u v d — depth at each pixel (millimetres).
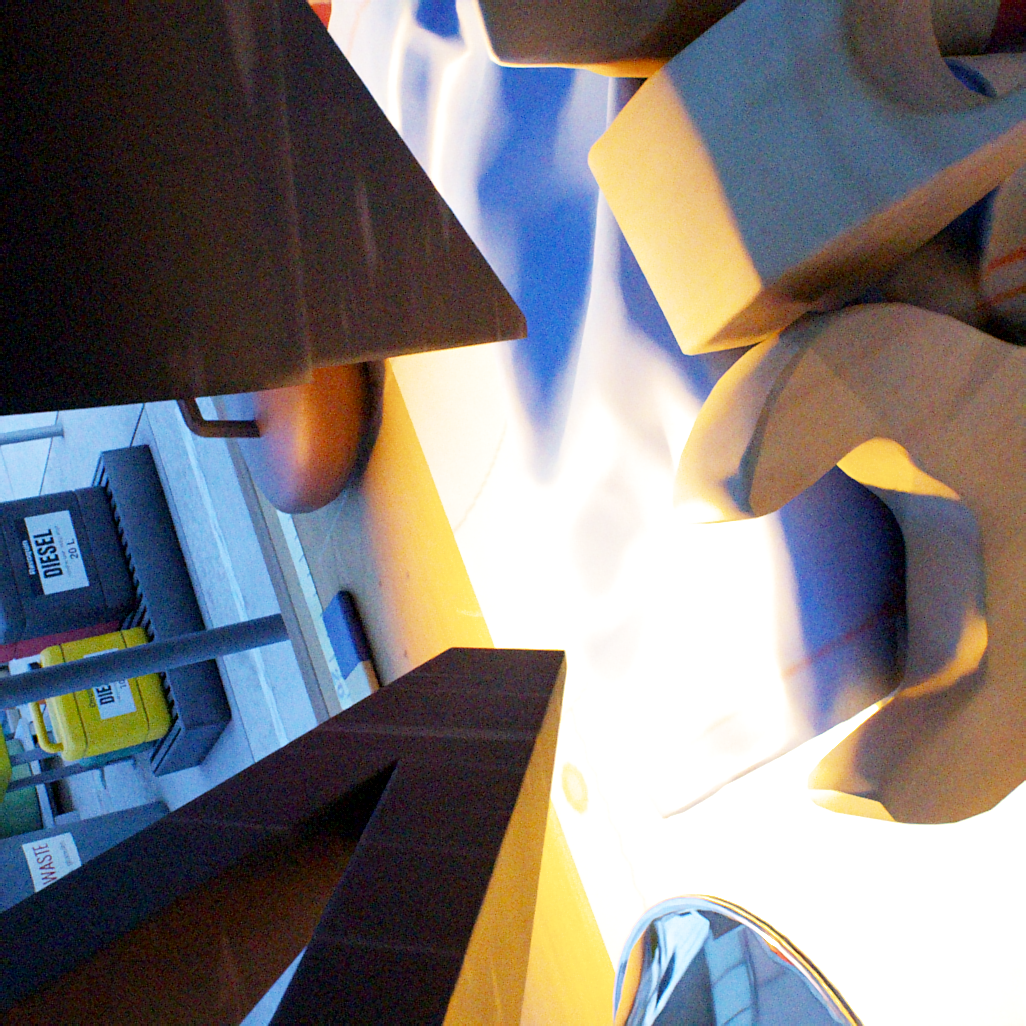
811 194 160
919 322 167
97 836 4359
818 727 182
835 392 159
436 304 83
